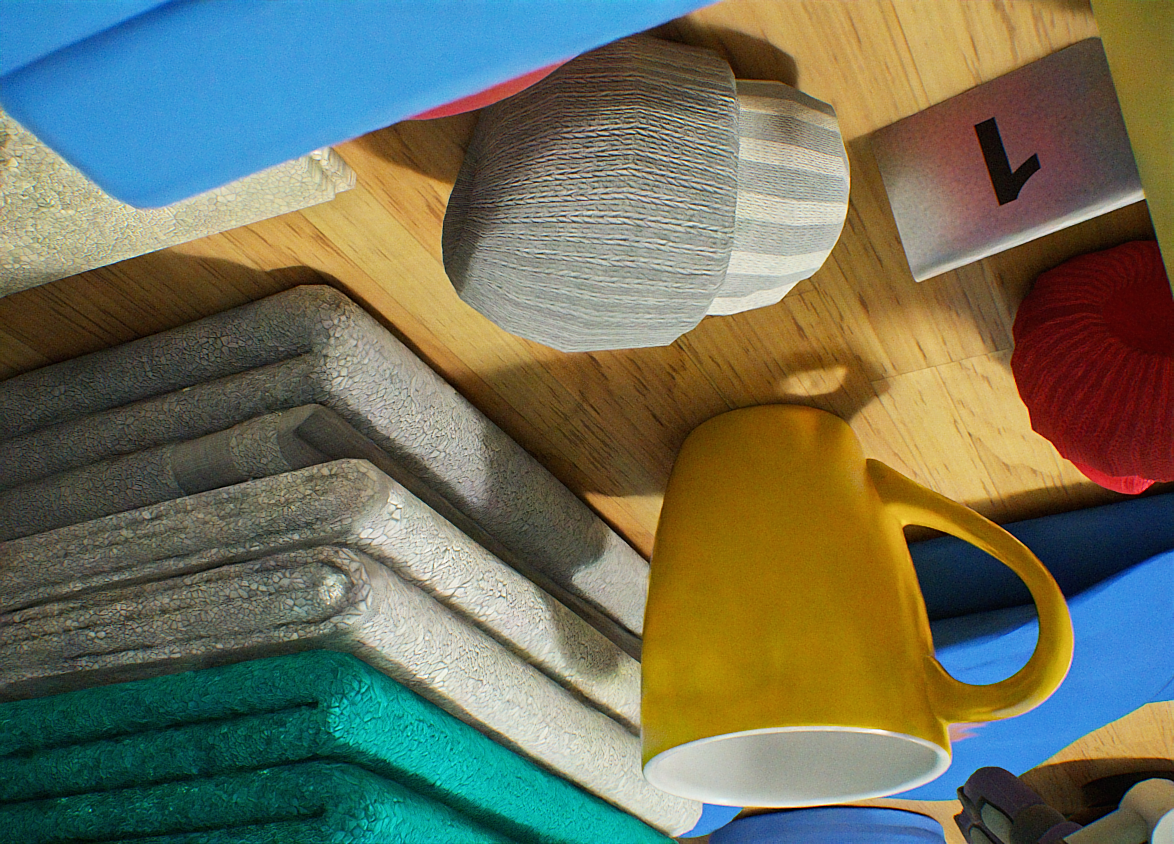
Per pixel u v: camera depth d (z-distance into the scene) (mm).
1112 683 590
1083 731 681
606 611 466
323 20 82
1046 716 635
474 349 373
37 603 342
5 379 386
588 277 256
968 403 402
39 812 305
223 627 309
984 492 457
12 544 359
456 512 378
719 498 380
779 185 256
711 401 400
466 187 285
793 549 362
